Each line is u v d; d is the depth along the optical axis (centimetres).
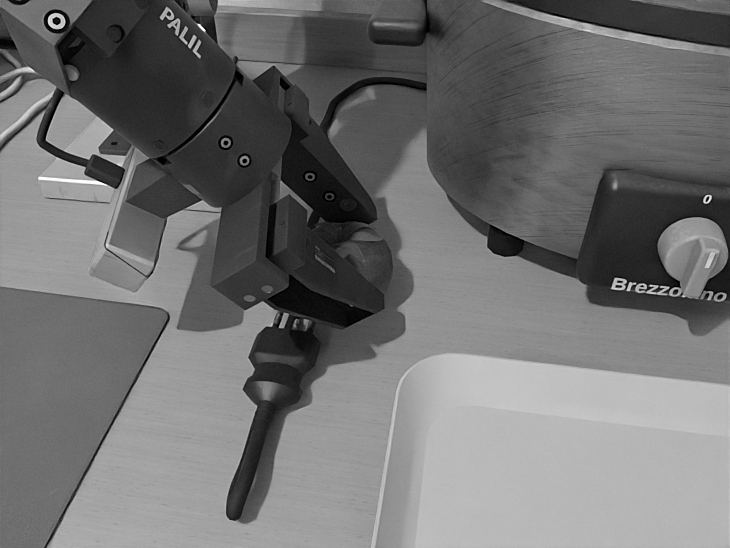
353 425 31.5
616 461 29.7
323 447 30.5
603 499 28.2
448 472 29.2
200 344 35.4
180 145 27.4
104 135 49.6
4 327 35.9
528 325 36.9
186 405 32.2
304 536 27.1
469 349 35.4
